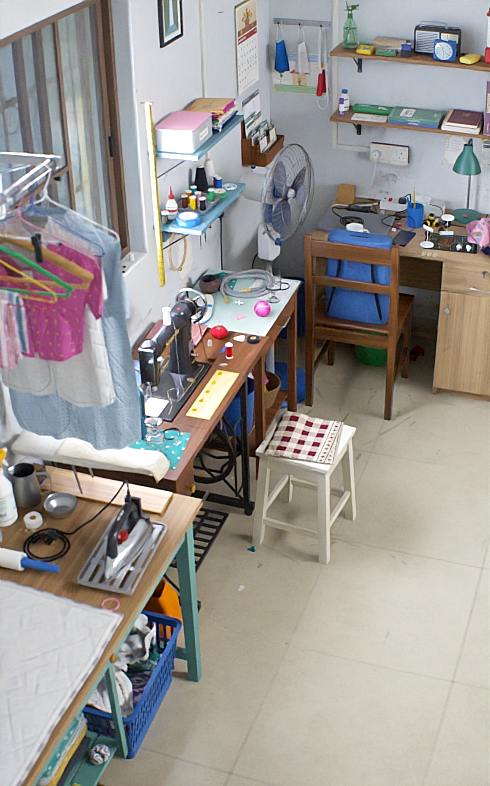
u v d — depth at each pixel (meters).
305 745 3.218
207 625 3.690
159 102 3.724
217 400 3.546
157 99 3.702
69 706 2.417
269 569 3.928
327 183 5.080
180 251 4.182
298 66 4.753
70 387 2.799
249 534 4.102
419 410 4.786
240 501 4.176
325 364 5.149
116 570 2.763
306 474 3.788
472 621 3.648
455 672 3.448
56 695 2.425
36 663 2.514
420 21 4.458
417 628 3.635
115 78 3.502
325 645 3.587
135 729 3.107
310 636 3.627
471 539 4.023
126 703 3.105
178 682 3.464
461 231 4.674
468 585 3.806
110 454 3.011
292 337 4.471
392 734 3.237
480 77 4.503
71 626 2.622
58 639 2.584
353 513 4.134
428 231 4.653
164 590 3.536
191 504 3.054
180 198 4.085
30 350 2.689
